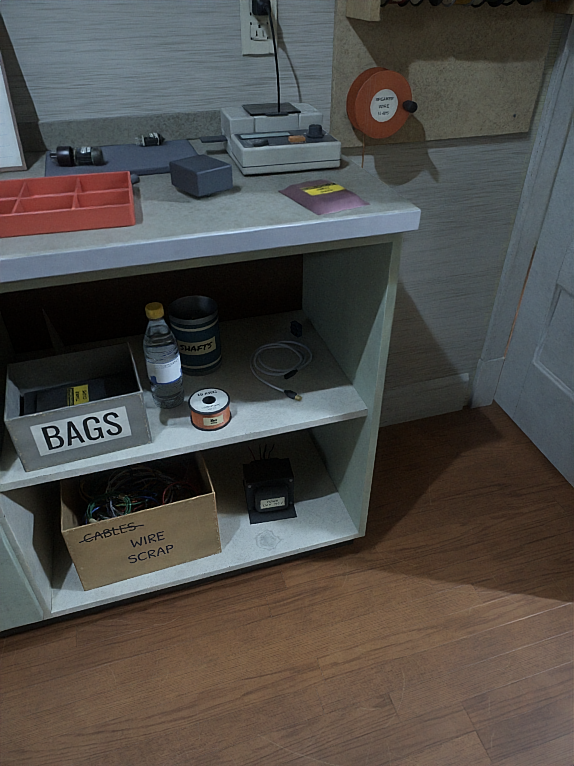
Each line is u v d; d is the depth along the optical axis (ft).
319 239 2.581
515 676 3.800
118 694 3.710
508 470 5.338
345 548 4.630
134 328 4.301
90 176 2.759
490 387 5.958
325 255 3.870
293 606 4.214
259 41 3.476
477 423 5.881
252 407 3.625
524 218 4.799
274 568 4.478
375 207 2.653
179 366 3.500
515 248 4.961
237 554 4.127
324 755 3.423
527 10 3.808
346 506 4.457
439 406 5.922
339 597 4.273
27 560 3.435
